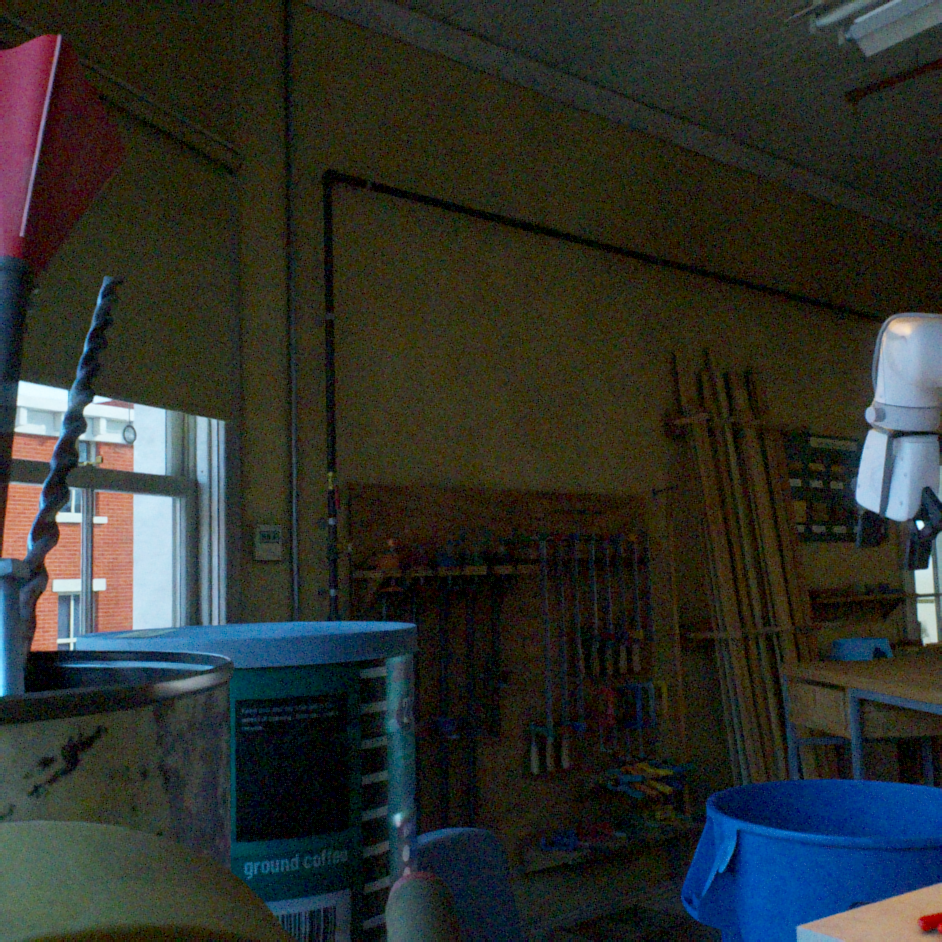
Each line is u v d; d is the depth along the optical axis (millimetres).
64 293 2505
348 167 3510
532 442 3932
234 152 3203
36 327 2420
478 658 3638
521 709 3741
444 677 3468
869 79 4295
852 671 3368
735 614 4296
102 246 2632
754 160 5007
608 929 3793
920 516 1328
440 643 3481
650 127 4546
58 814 196
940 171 5320
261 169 3294
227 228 3115
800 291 5214
